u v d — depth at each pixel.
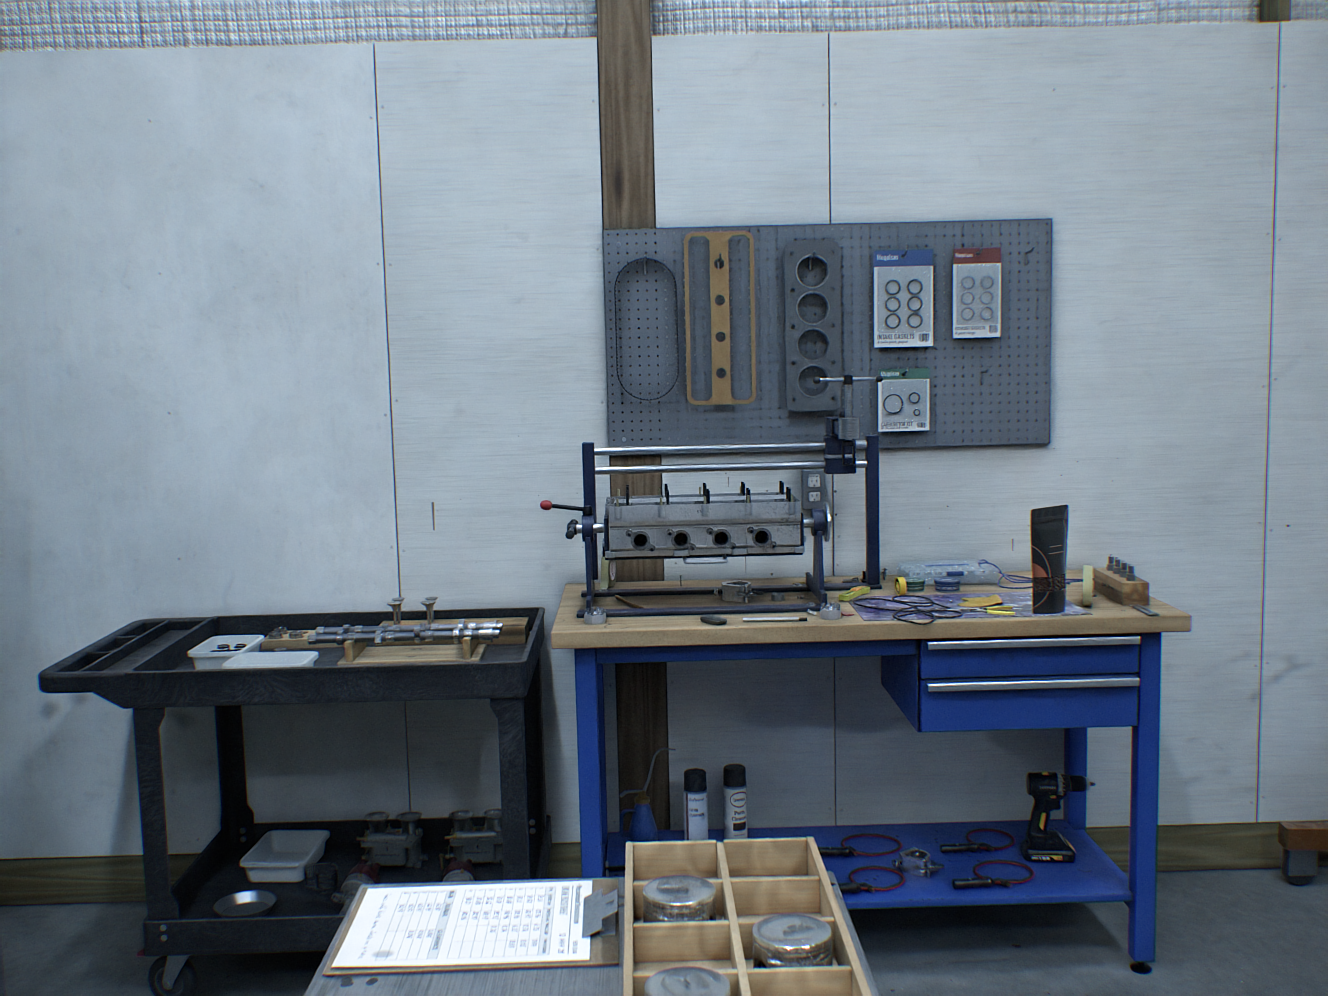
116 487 3.655
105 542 3.673
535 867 3.521
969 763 3.781
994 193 3.597
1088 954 3.328
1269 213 3.614
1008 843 3.549
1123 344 3.650
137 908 3.754
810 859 1.606
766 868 1.638
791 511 3.169
